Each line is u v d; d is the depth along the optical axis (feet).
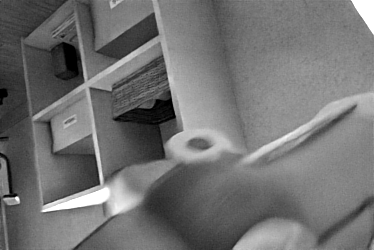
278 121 3.880
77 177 4.995
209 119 3.554
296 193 0.219
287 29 3.860
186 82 3.411
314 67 3.667
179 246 0.176
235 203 0.184
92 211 5.723
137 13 3.772
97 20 4.180
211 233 0.175
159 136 4.779
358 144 0.249
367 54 3.370
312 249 0.200
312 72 3.678
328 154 0.244
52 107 4.442
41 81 4.977
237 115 4.074
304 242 0.178
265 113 3.976
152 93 3.650
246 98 4.128
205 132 0.467
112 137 4.102
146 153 4.481
